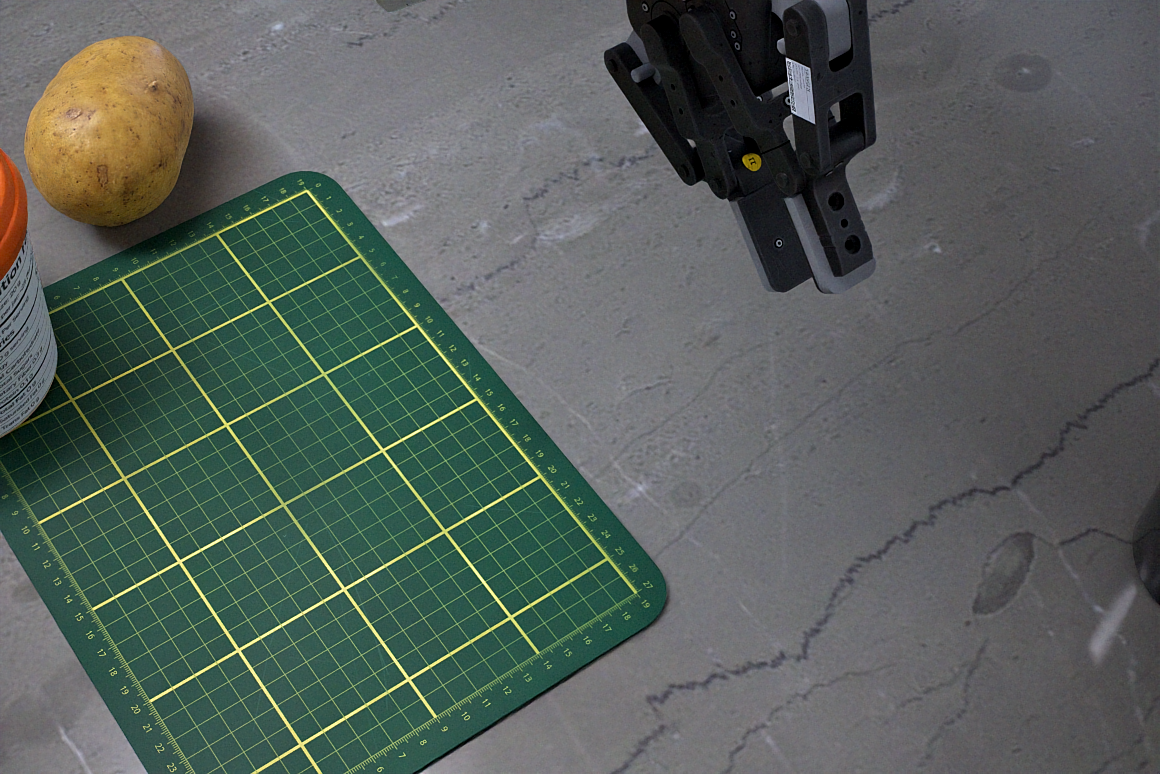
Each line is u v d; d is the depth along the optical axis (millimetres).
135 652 715
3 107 890
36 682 708
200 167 872
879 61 935
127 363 798
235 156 877
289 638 721
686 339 822
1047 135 908
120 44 829
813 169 567
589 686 717
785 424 796
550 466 775
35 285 746
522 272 841
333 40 927
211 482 763
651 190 875
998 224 871
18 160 869
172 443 774
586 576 744
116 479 762
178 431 778
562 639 726
